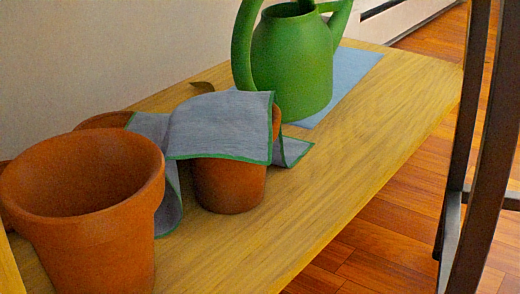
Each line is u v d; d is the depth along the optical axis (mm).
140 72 874
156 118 712
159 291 462
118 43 816
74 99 777
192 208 573
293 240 523
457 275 400
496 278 729
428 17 1849
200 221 553
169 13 886
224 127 512
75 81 769
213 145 491
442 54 1582
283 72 700
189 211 568
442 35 1756
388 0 1460
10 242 517
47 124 748
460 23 1899
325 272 768
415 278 746
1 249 220
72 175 463
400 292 723
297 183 611
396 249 806
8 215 366
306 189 600
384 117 753
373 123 738
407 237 830
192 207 574
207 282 473
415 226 853
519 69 311
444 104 791
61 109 762
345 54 976
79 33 748
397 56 976
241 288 465
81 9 737
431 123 737
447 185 711
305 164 647
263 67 700
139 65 867
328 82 762
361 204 588
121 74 841
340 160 653
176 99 821
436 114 760
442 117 776
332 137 704
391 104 791
